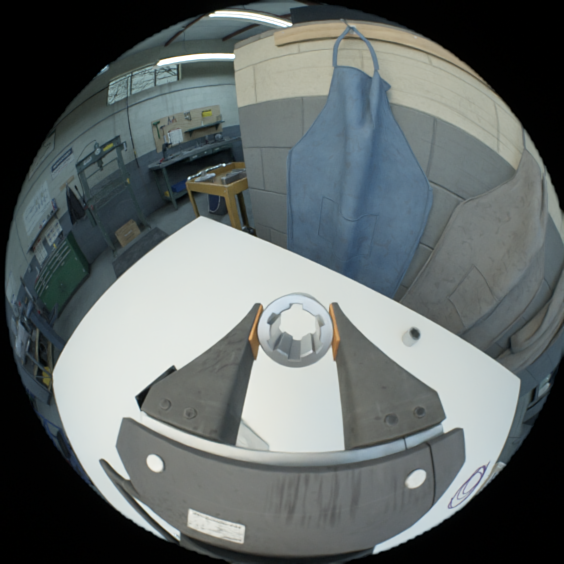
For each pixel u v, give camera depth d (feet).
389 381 0.171
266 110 1.535
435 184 1.128
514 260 0.630
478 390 0.773
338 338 0.251
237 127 10.710
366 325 1.374
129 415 0.833
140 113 4.497
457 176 0.911
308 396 1.061
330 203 1.943
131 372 1.101
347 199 1.520
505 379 0.663
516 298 0.820
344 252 1.989
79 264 4.970
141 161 6.825
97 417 0.675
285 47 0.673
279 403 1.038
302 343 0.339
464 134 0.571
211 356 0.223
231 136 10.879
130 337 1.330
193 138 8.676
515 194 0.413
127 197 7.314
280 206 2.552
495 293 0.924
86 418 0.584
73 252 4.412
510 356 0.976
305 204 2.190
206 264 1.926
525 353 0.625
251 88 1.331
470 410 0.688
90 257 6.479
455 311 1.556
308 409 1.003
